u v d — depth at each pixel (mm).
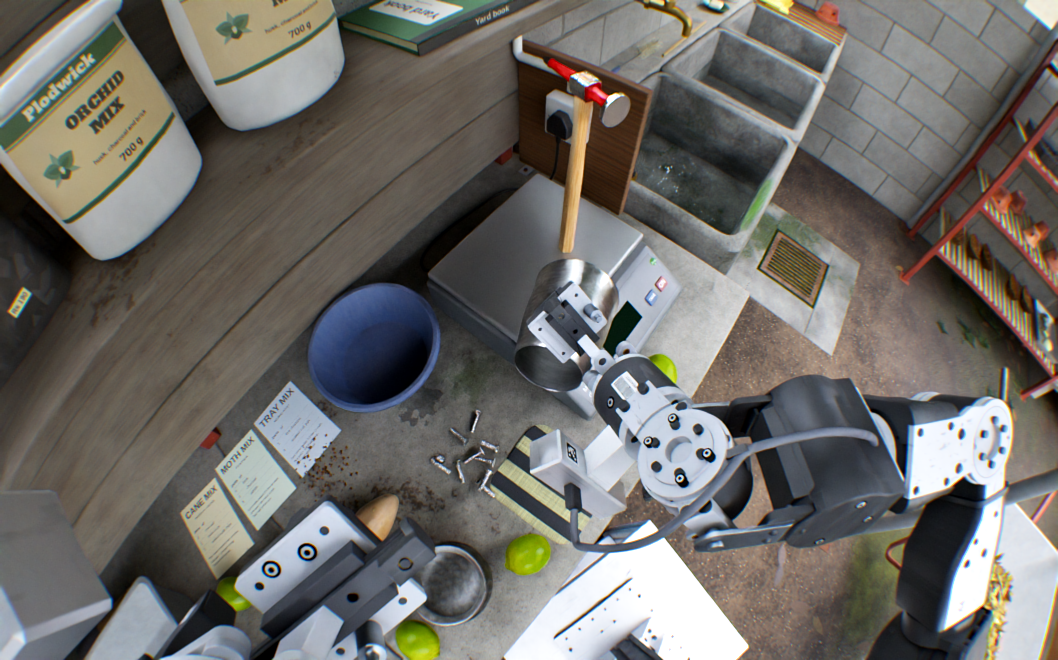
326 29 294
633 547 209
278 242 560
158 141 238
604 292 406
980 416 175
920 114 1477
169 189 263
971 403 189
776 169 908
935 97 1347
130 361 435
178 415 551
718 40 1290
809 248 1839
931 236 1858
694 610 821
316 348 682
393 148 638
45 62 124
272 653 97
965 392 1475
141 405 479
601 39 1017
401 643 504
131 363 437
